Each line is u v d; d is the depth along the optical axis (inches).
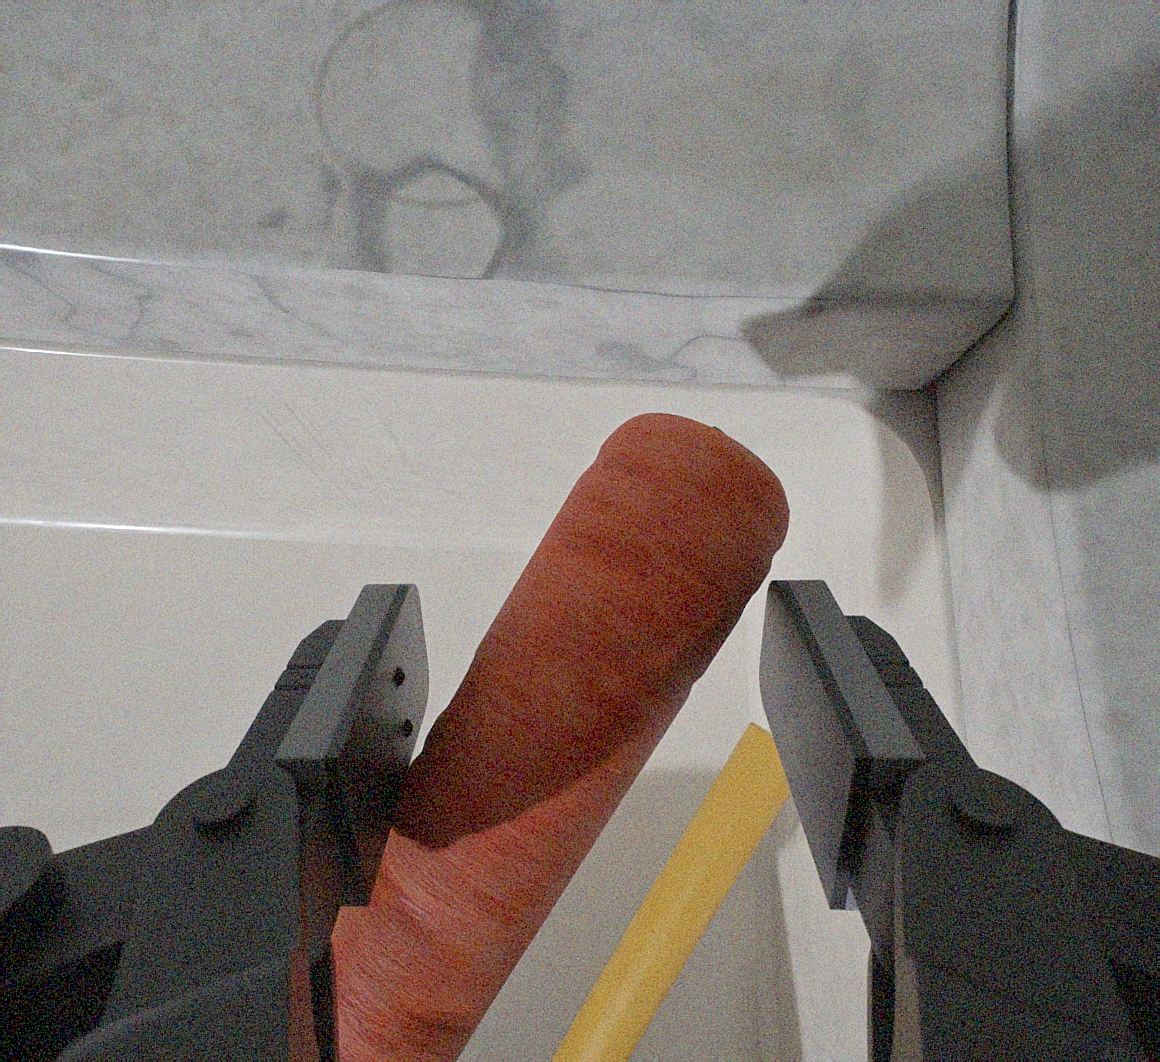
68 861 2.86
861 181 6.29
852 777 3.01
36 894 2.58
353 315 6.54
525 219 6.18
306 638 4.04
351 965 3.58
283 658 13.01
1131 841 5.01
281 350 7.23
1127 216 6.19
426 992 3.53
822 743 3.38
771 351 6.74
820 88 6.53
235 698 12.83
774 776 8.18
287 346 7.14
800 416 7.99
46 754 12.60
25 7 6.56
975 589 6.46
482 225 6.16
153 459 10.44
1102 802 5.09
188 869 2.55
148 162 6.26
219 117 6.39
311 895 2.93
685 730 12.75
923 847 2.55
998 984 2.17
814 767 3.51
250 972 2.05
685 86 6.53
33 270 6.28
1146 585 5.42
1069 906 2.39
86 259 6.12
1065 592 5.46
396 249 6.09
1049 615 5.53
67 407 8.89
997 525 6.19
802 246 6.13
